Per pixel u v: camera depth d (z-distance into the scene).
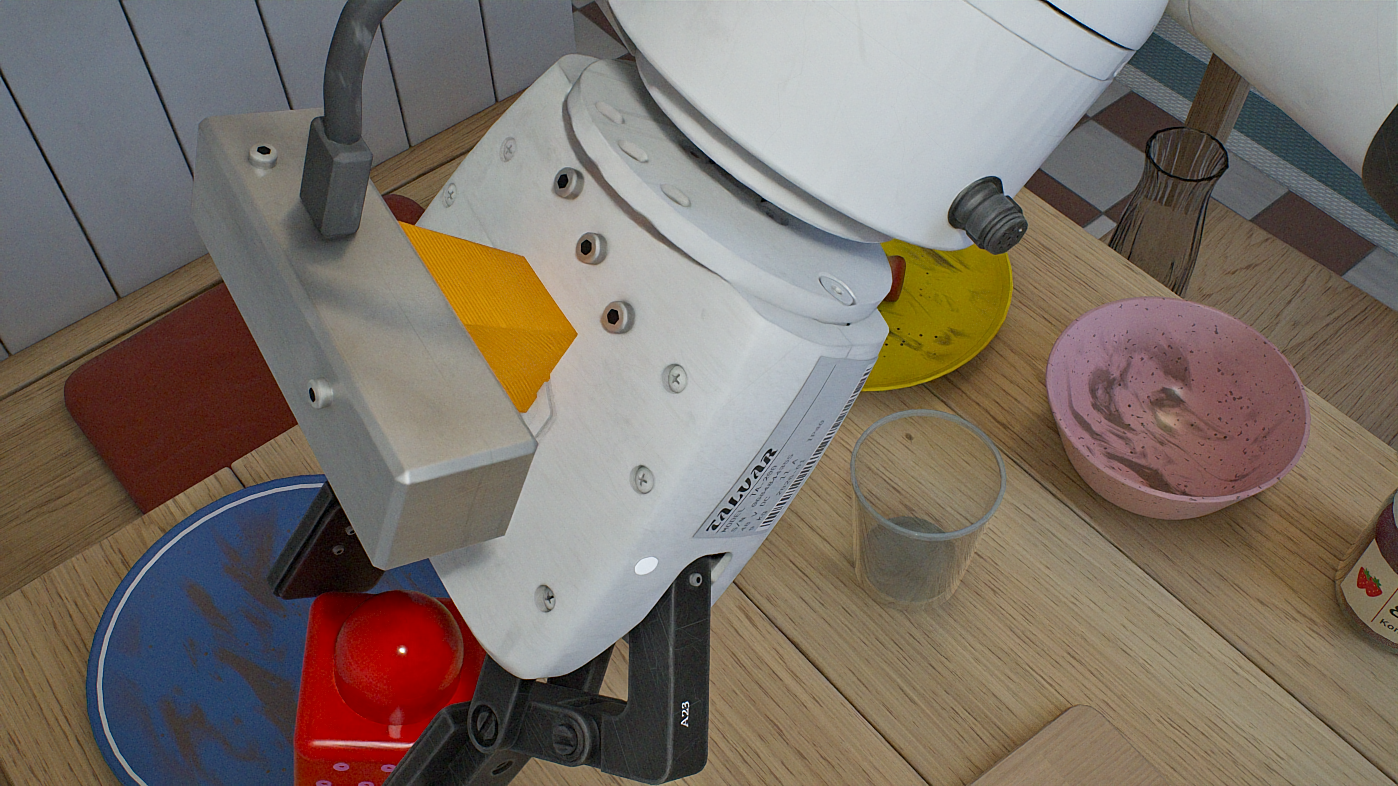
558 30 1.444
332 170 0.220
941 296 0.862
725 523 0.261
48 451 1.176
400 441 0.204
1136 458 0.781
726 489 0.253
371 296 0.224
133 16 1.113
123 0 1.099
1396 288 1.876
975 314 0.847
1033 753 0.672
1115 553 0.751
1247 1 0.256
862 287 0.260
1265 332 1.238
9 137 1.107
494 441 0.211
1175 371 0.800
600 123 0.245
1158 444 0.787
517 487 0.219
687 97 0.222
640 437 0.248
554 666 0.269
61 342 1.254
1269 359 0.759
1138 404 0.804
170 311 1.276
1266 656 0.711
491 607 0.273
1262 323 1.245
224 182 0.237
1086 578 0.742
